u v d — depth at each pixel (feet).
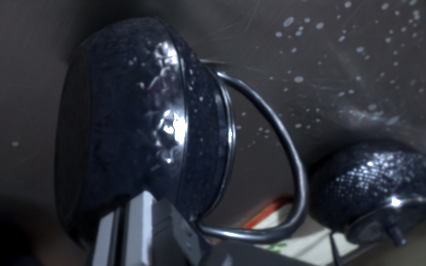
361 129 1.163
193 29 0.767
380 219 1.101
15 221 1.127
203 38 0.789
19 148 0.908
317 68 0.926
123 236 0.362
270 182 1.280
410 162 1.100
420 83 1.058
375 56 0.939
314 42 0.862
